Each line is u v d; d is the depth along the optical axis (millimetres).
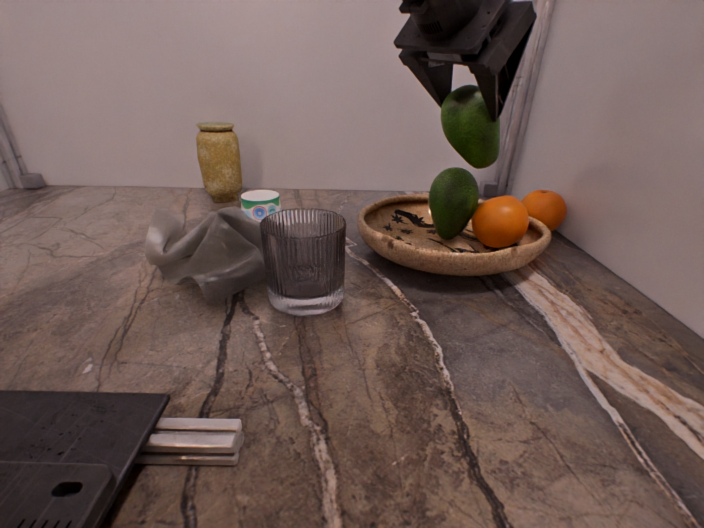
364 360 311
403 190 786
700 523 198
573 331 352
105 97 700
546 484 217
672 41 381
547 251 518
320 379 290
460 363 309
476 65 323
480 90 364
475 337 341
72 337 331
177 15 638
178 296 396
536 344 333
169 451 217
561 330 353
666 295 385
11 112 713
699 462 230
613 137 466
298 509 202
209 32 650
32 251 490
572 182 551
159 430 226
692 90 358
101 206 662
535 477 221
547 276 451
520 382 291
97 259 472
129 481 214
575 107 546
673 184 378
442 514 201
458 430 250
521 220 449
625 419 260
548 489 214
